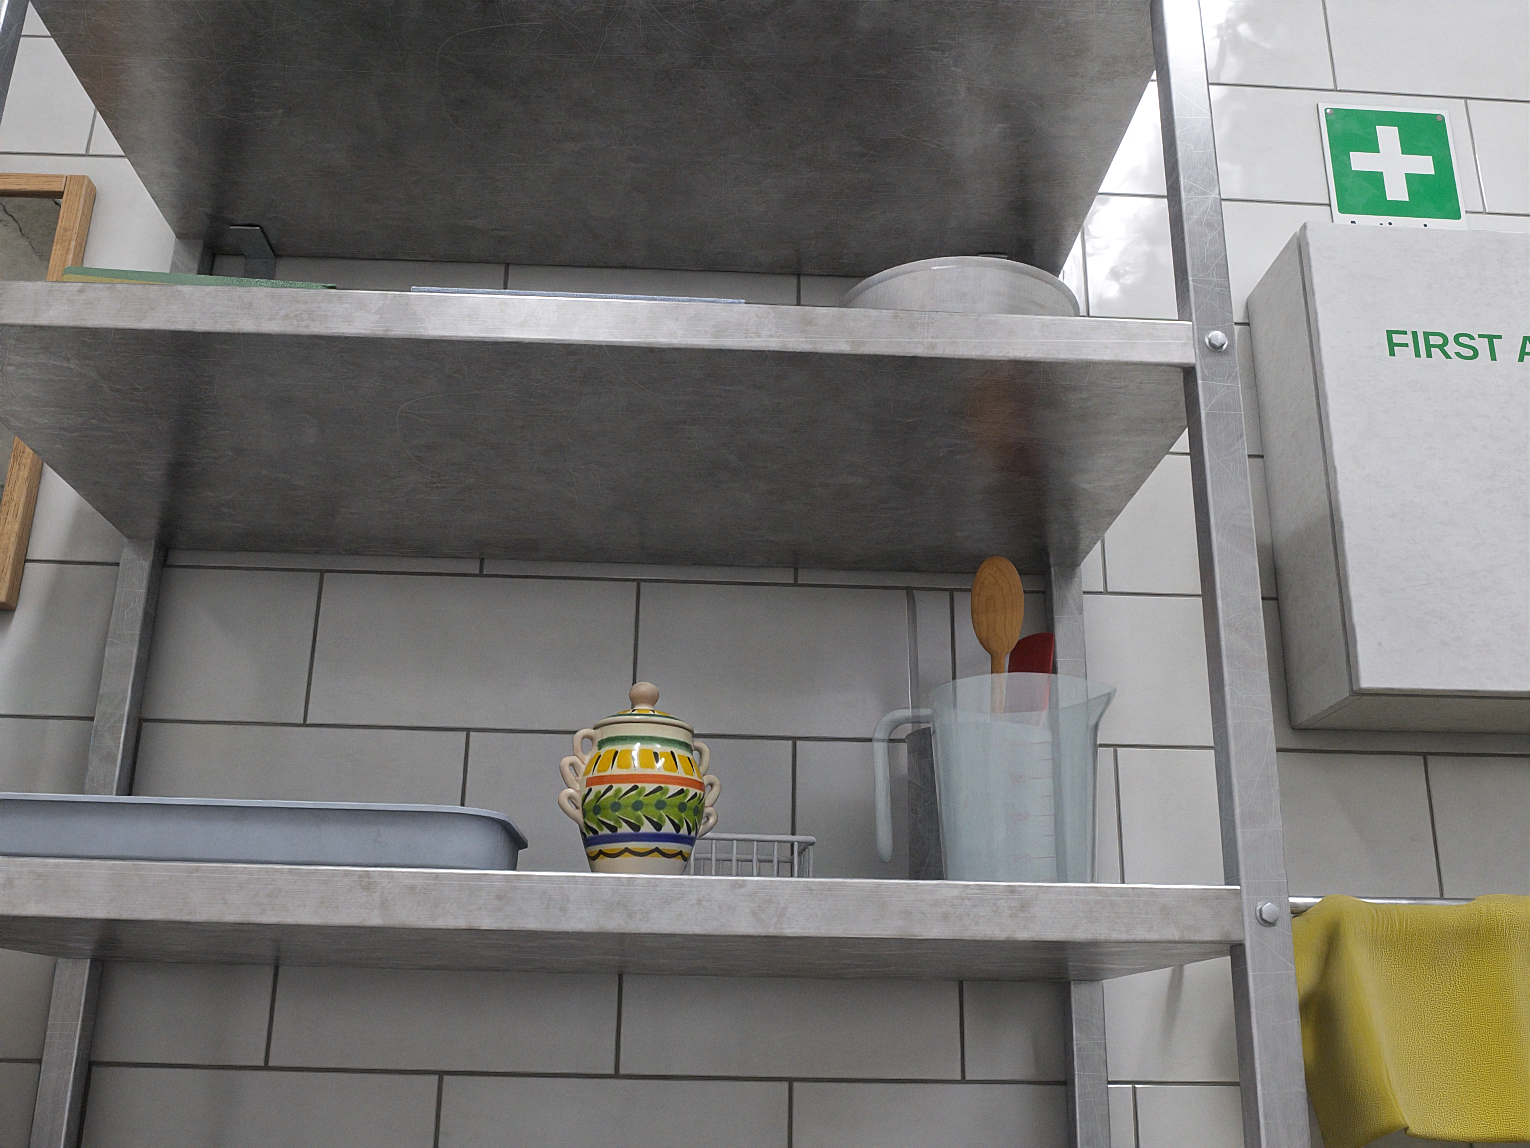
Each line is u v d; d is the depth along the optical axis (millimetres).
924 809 1174
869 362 971
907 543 1309
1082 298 1491
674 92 1203
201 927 857
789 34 1132
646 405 1041
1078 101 1204
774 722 1335
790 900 844
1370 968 1208
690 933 836
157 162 1306
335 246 1441
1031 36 1128
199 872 832
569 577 1371
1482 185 1561
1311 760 1347
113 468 1168
